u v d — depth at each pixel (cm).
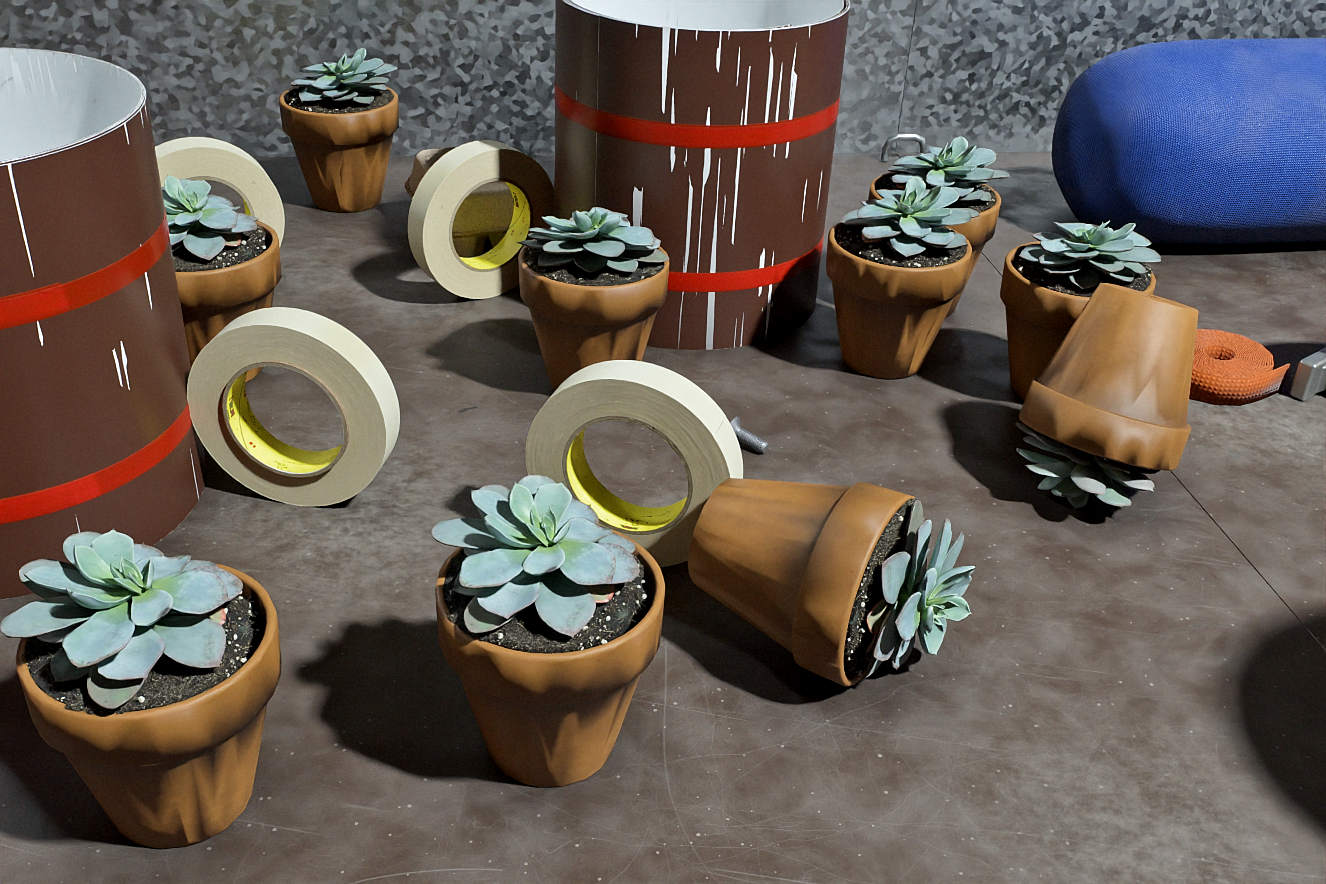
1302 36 150.3
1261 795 67.9
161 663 57.4
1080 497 89.0
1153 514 89.6
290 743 67.8
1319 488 93.4
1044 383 89.0
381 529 83.9
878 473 92.3
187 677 56.2
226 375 81.4
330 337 79.6
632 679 61.9
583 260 92.8
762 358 106.1
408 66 137.0
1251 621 80.1
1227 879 63.1
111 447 76.1
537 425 78.8
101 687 54.7
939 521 87.6
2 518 73.8
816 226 107.6
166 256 78.4
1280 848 64.9
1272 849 64.8
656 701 71.7
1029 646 77.1
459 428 94.8
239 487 87.2
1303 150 121.3
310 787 65.3
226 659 57.4
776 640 72.1
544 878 61.3
